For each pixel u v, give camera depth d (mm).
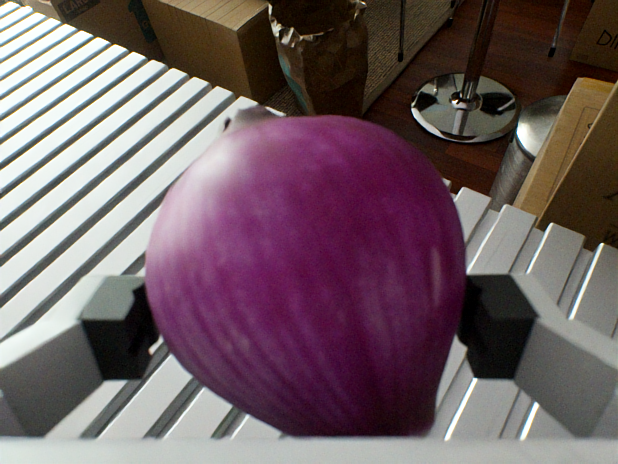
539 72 1585
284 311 65
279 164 71
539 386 84
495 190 1092
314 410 74
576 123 552
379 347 70
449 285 78
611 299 253
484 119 1437
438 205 77
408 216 71
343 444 51
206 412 239
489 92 1511
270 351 67
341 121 85
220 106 395
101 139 382
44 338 77
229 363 71
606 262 266
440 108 1488
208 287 68
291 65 1278
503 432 229
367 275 66
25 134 397
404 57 1690
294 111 1579
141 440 52
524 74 1587
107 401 248
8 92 443
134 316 88
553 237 280
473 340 91
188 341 74
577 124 551
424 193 75
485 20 1231
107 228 323
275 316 66
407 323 71
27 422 77
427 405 86
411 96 1580
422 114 1488
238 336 68
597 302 252
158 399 246
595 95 578
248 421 234
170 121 394
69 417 245
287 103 1609
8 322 285
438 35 1781
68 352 81
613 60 1522
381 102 1577
